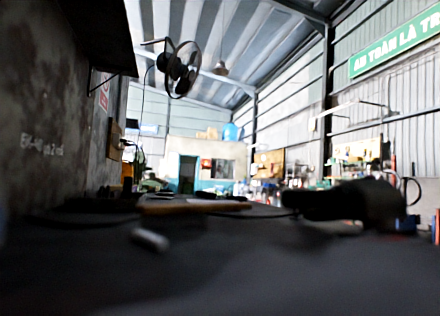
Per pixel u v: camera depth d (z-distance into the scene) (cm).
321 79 656.9
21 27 48.2
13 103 47.6
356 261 11.7
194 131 1413.2
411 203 387.6
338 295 9.9
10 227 34.5
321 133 603.0
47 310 14.4
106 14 65.0
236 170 1145.2
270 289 12.0
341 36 576.0
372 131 483.3
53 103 64.6
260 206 91.4
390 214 31.6
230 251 29.1
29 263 21.5
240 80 1075.2
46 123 61.6
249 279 15.7
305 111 718.7
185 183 1323.0
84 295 16.4
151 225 41.1
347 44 569.7
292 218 59.4
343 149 526.7
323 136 594.6
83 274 19.9
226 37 797.0
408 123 412.3
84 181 96.5
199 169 1102.2
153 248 28.4
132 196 83.8
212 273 21.7
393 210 31.6
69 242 28.8
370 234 38.3
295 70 794.9
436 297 8.2
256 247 31.6
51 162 66.1
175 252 27.3
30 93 53.3
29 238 29.5
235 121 1412.8
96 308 14.9
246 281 15.6
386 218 31.7
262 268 16.4
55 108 66.0
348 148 506.3
